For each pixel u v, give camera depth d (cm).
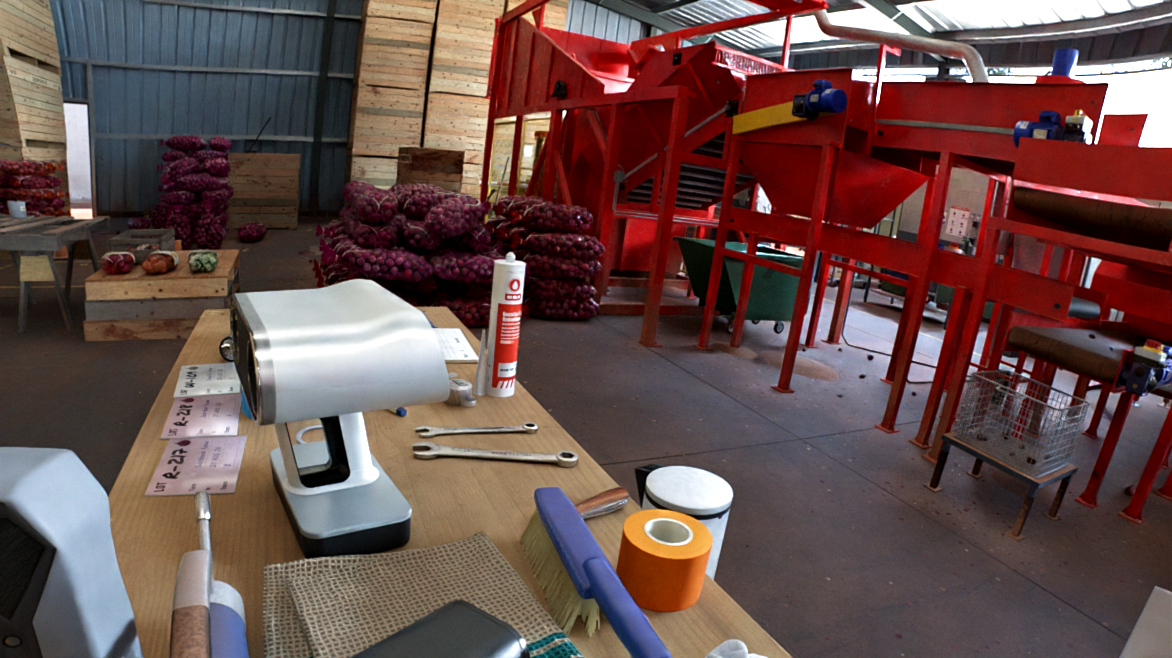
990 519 263.6
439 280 489.6
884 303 933.5
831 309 791.2
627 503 71.5
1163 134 696.2
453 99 1030.0
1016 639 178.3
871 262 387.7
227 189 776.5
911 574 215.8
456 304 464.7
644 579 52.7
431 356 51.4
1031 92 271.8
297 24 1007.3
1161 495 307.7
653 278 473.3
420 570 52.7
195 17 916.2
